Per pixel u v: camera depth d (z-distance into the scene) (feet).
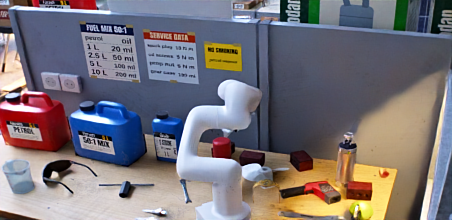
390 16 5.893
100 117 6.420
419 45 5.606
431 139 6.141
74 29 6.989
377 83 6.000
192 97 6.946
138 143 6.622
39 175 6.469
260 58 6.285
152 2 6.516
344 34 5.823
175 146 6.472
